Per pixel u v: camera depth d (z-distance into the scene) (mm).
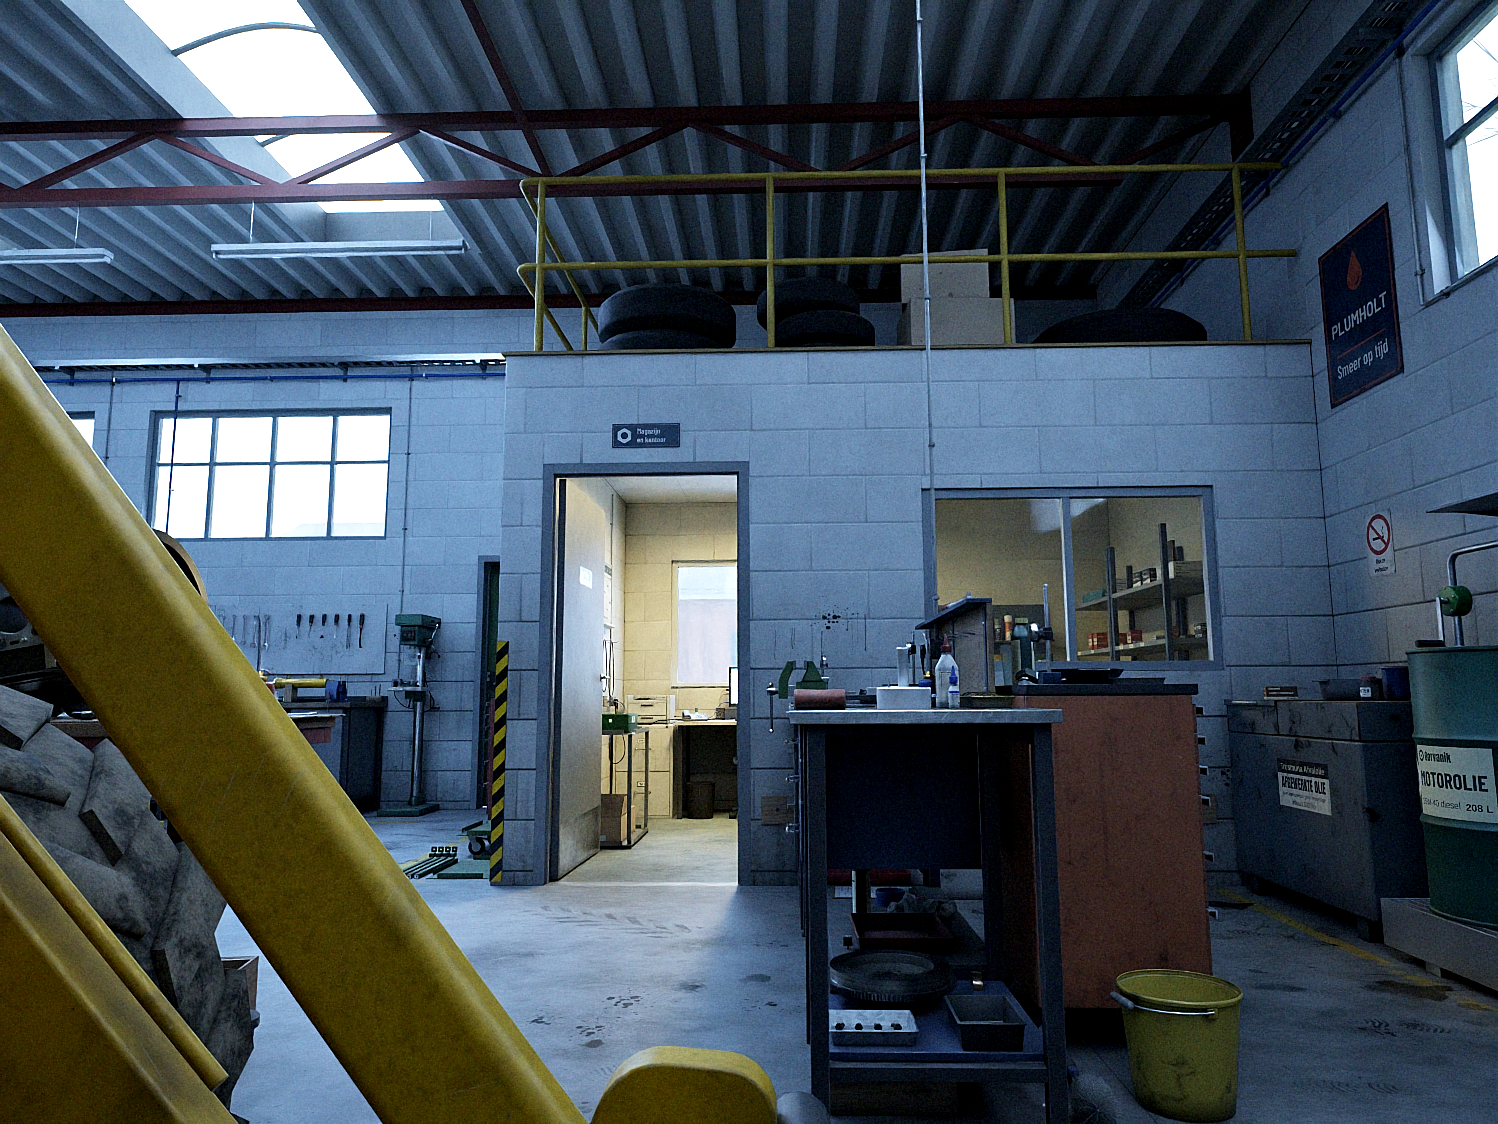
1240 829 4792
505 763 5085
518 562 5225
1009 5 5385
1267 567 5103
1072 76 6006
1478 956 3098
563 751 5253
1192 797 2650
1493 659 3200
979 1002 2363
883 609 5132
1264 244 5740
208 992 1125
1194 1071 2199
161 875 1128
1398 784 3758
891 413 5270
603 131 6378
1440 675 3330
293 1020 2926
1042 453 5216
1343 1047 2660
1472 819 3211
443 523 8751
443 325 8998
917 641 5104
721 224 7868
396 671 8586
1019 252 8152
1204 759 4980
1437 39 4281
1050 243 8012
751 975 3373
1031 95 6194
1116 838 2642
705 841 6495
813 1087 2121
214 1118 807
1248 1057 2590
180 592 543
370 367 8966
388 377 8892
